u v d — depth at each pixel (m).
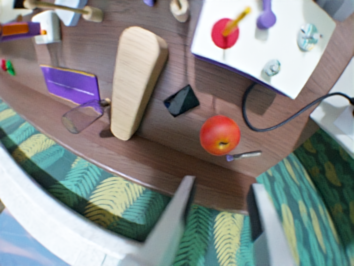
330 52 0.066
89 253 0.159
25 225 0.124
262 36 0.064
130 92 0.141
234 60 0.083
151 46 0.100
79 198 0.148
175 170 0.215
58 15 0.100
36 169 0.140
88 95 0.209
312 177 0.483
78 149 0.176
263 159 0.221
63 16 0.096
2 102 0.179
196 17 0.101
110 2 0.097
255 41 0.068
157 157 0.226
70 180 0.161
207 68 0.139
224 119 0.142
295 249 0.149
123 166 0.186
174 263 0.122
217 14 0.063
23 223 0.123
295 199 0.293
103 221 0.139
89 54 0.153
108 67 0.165
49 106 0.219
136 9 0.103
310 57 0.057
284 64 0.071
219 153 0.154
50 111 0.209
